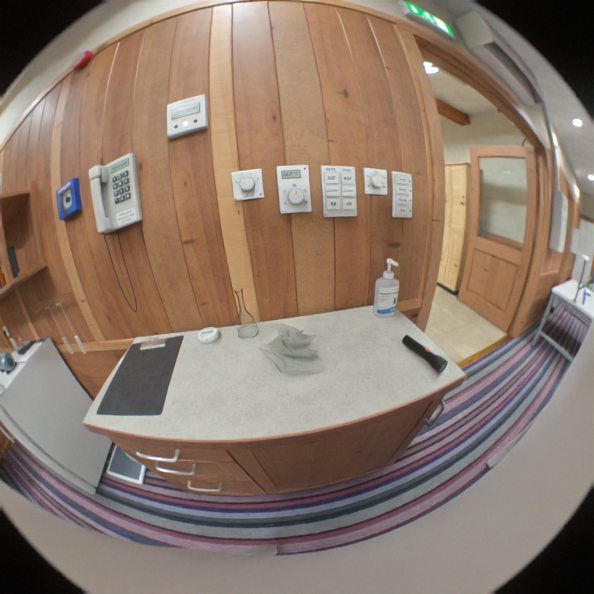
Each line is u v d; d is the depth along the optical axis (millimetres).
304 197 525
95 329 620
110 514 367
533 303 1106
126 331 649
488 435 660
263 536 491
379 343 521
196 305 648
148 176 437
